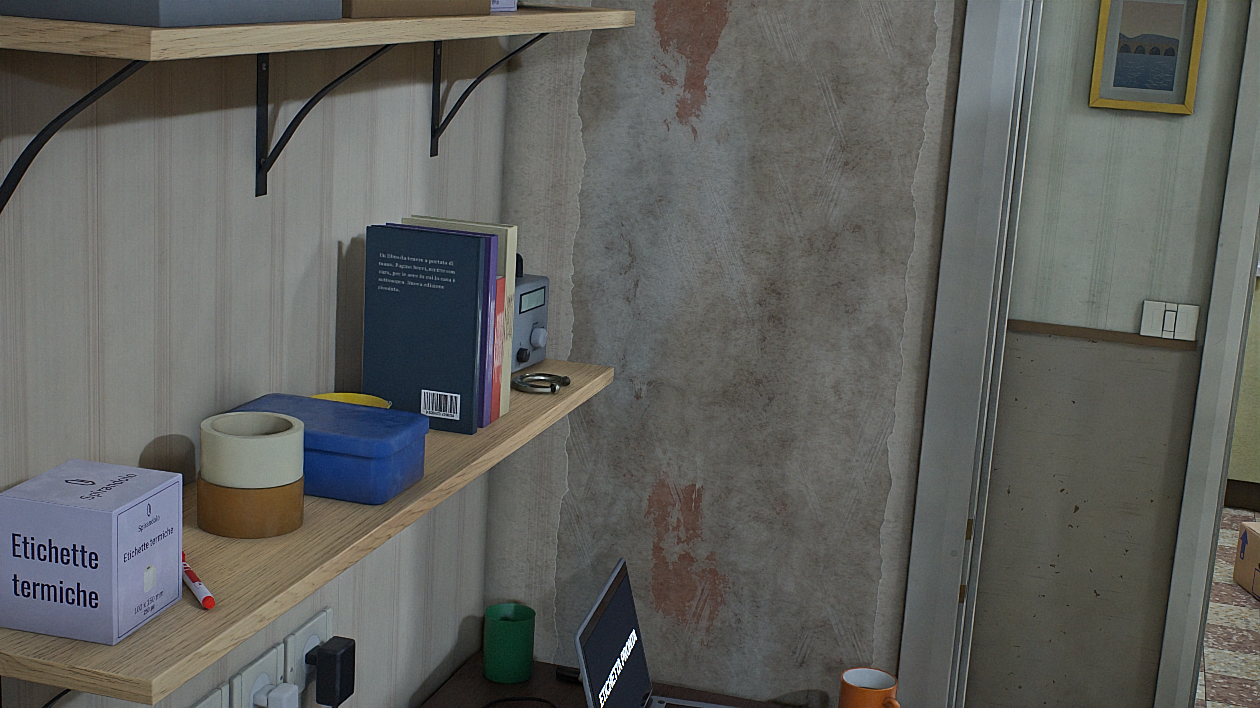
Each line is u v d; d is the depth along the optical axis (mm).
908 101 2431
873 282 2496
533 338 2416
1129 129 3835
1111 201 3877
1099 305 3929
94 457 1666
